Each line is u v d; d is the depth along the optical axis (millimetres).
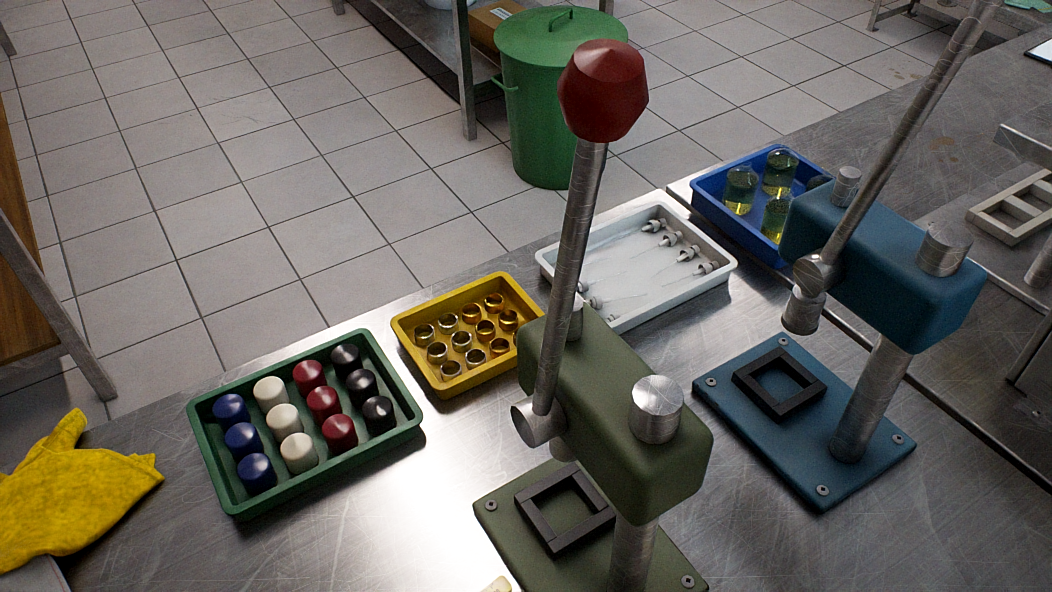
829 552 704
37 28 3599
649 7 3626
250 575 699
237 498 753
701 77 3138
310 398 798
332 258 2375
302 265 2354
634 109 294
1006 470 762
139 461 782
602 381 510
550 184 2581
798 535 717
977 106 1252
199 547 720
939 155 1154
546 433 518
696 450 475
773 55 3260
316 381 822
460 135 2862
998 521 723
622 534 566
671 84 3102
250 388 835
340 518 739
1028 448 780
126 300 2259
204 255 2397
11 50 3389
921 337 590
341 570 701
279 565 706
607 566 684
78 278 2332
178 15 3670
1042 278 918
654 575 677
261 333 2151
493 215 2512
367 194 2608
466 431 809
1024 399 821
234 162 2765
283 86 3155
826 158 1155
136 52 3401
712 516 732
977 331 896
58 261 2392
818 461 758
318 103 3051
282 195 2615
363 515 741
